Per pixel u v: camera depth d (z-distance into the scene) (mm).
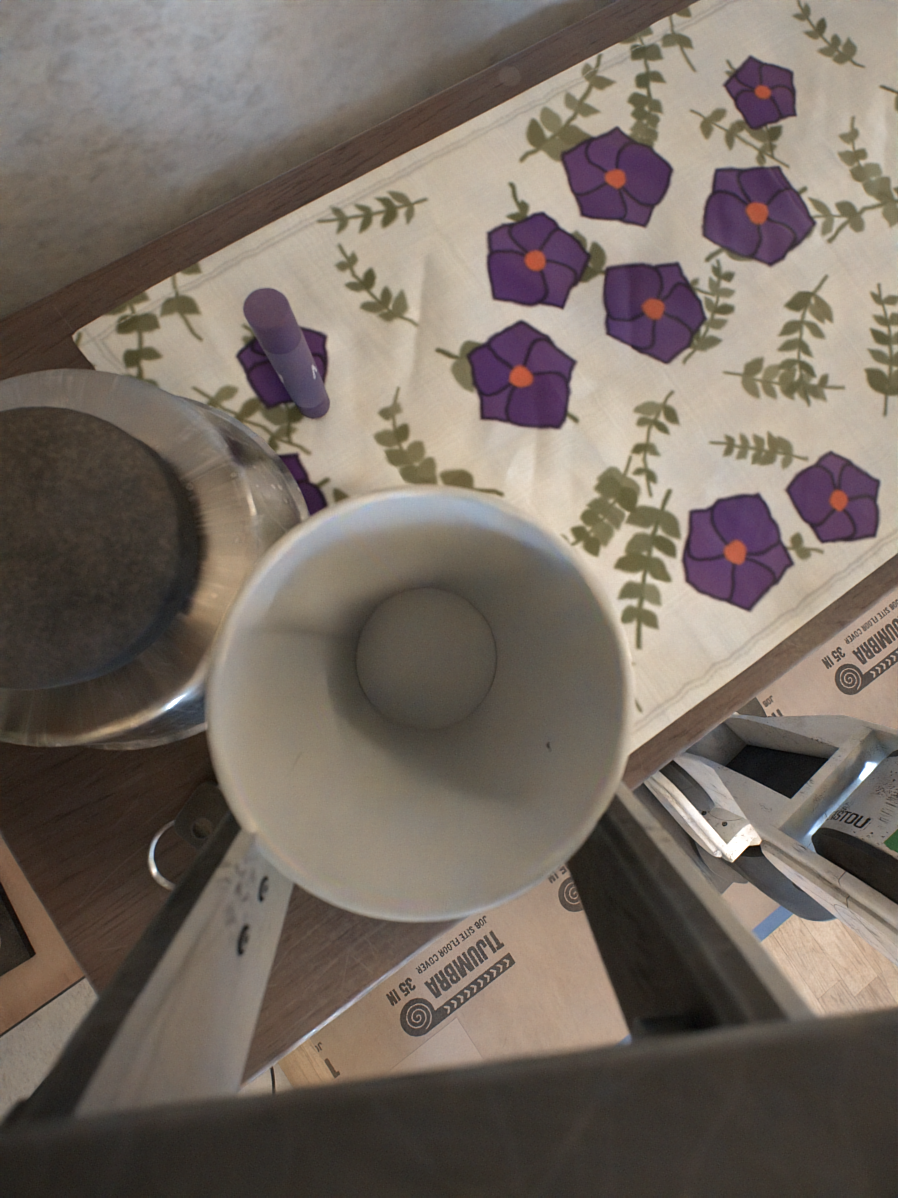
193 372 165
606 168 185
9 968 396
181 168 170
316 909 150
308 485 163
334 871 67
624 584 167
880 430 181
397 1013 880
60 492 115
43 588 113
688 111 190
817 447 178
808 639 171
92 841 148
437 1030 881
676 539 171
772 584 171
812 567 173
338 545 81
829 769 412
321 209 174
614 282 180
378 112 194
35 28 124
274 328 115
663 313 179
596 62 189
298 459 164
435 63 190
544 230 180
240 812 63
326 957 149
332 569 90
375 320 171
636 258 181
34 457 116
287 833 68
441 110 183
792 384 180
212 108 160
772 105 193
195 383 164
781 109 193
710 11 196
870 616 1028
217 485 127
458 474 167
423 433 168
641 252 182
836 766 410
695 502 173
